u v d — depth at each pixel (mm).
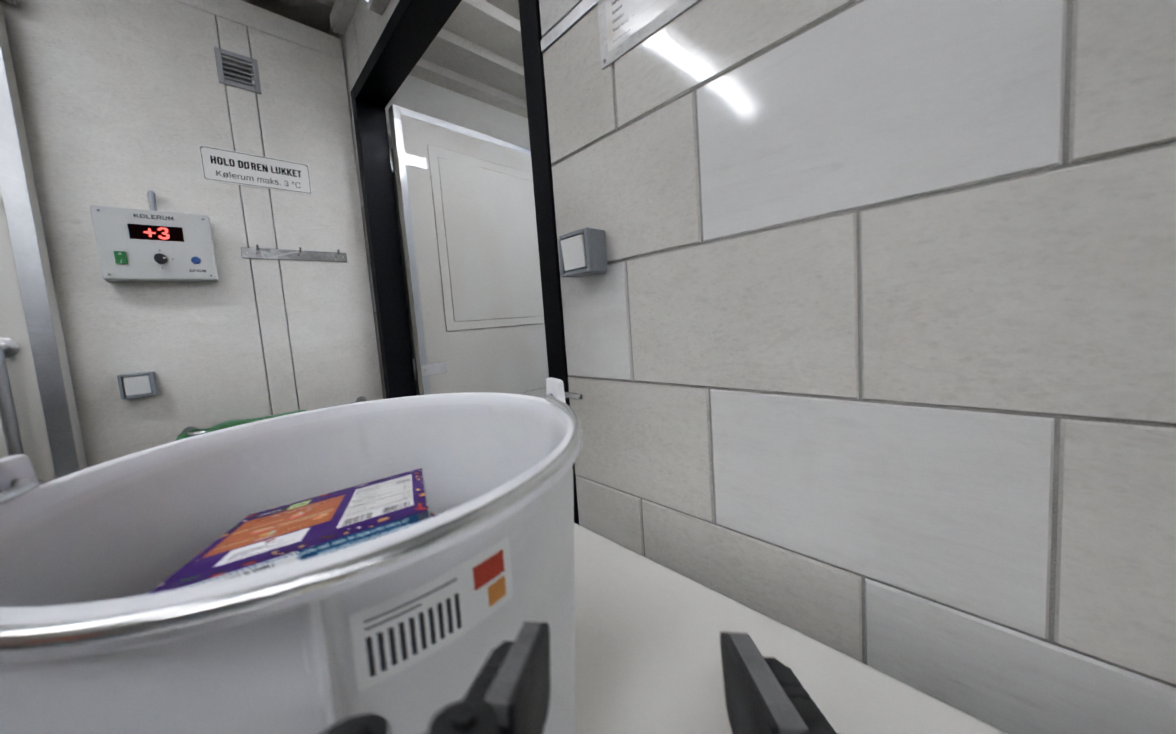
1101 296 292
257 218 1315
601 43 598
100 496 234
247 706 116
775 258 454
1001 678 355
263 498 332
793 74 421
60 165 1033
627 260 616
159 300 1159
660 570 524
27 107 997
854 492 423
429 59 1665
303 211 1404
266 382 1335
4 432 891
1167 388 276
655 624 434
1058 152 299
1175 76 260
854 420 415
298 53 1389
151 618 94
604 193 631
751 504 509
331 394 1469
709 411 542
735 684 91
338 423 376
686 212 530
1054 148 300
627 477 664
